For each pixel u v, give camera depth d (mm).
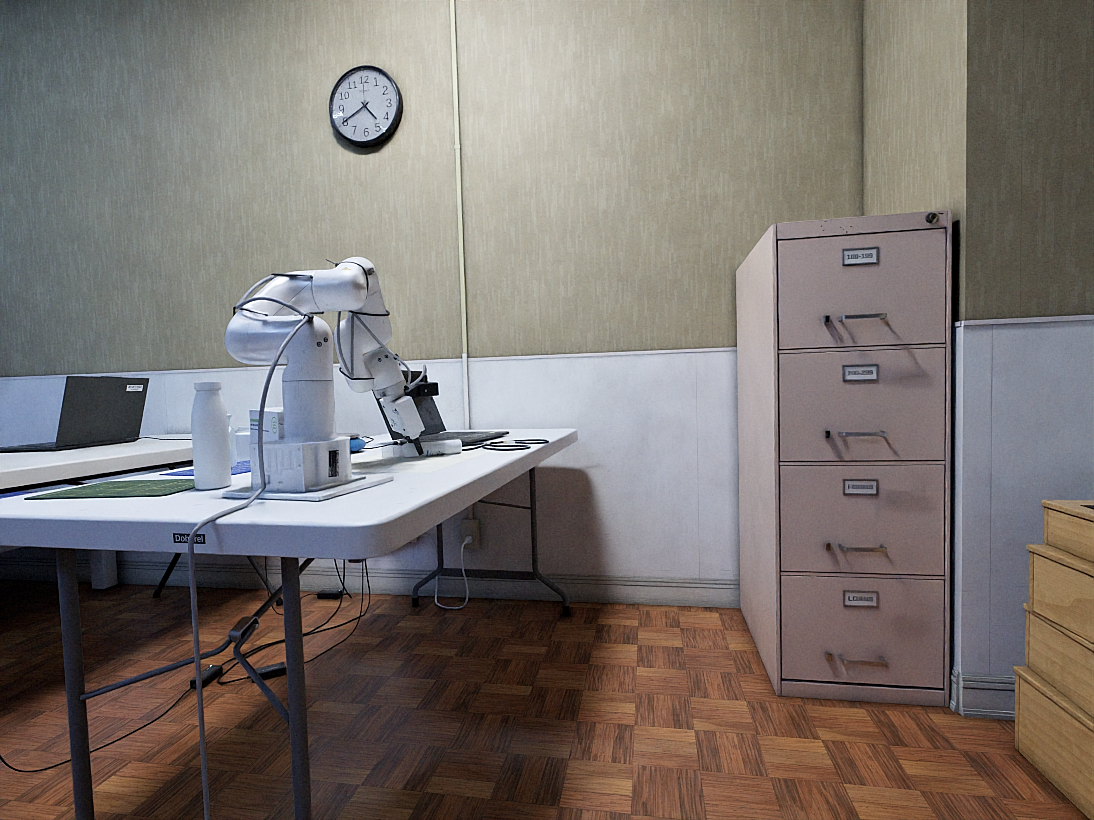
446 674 1728
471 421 2340
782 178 2081
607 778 1247
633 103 2162
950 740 1342
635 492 2233
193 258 2544
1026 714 1264
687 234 2152
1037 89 1348
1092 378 1353
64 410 1817
